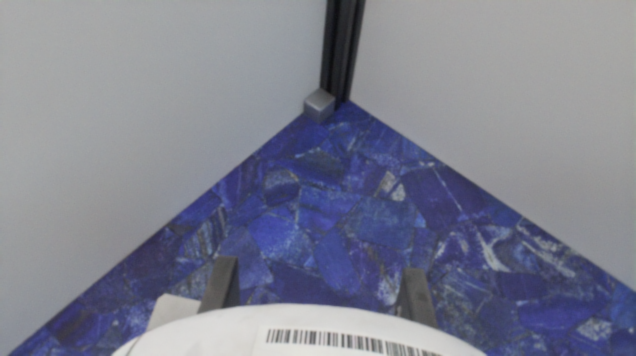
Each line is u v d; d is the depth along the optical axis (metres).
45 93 0.284
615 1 0.320
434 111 0.508
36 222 0.341
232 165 0.522
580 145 0.411
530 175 0.472
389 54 0.499
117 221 0.417
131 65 0.324
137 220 0.440
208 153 0.468
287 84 0.510
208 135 0.449
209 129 0.445
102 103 0.324
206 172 0.487
